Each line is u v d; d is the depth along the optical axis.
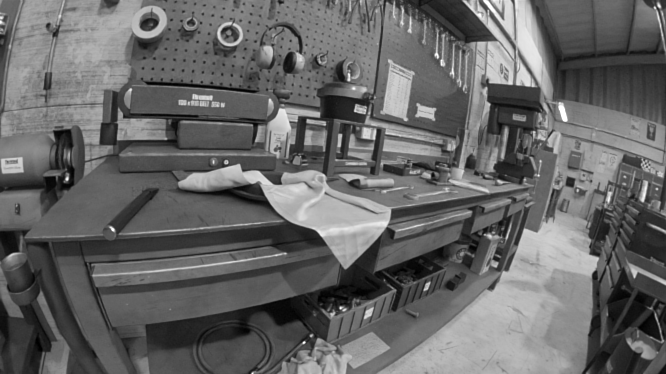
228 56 0.846
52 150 0.424
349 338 1.004
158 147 0.625
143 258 0.302
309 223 0.378
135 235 0.265
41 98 0.486
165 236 0.315
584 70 4.305
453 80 1.717
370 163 0.857
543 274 1.931
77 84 0.568
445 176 0.862
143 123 0.763
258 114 0.722
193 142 0.636
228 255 0.373
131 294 0.298
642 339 0.375
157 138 0.808
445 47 1.535
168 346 0.767
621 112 3.492
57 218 0.234
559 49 4.241
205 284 0.368
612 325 0.775
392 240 0.612
